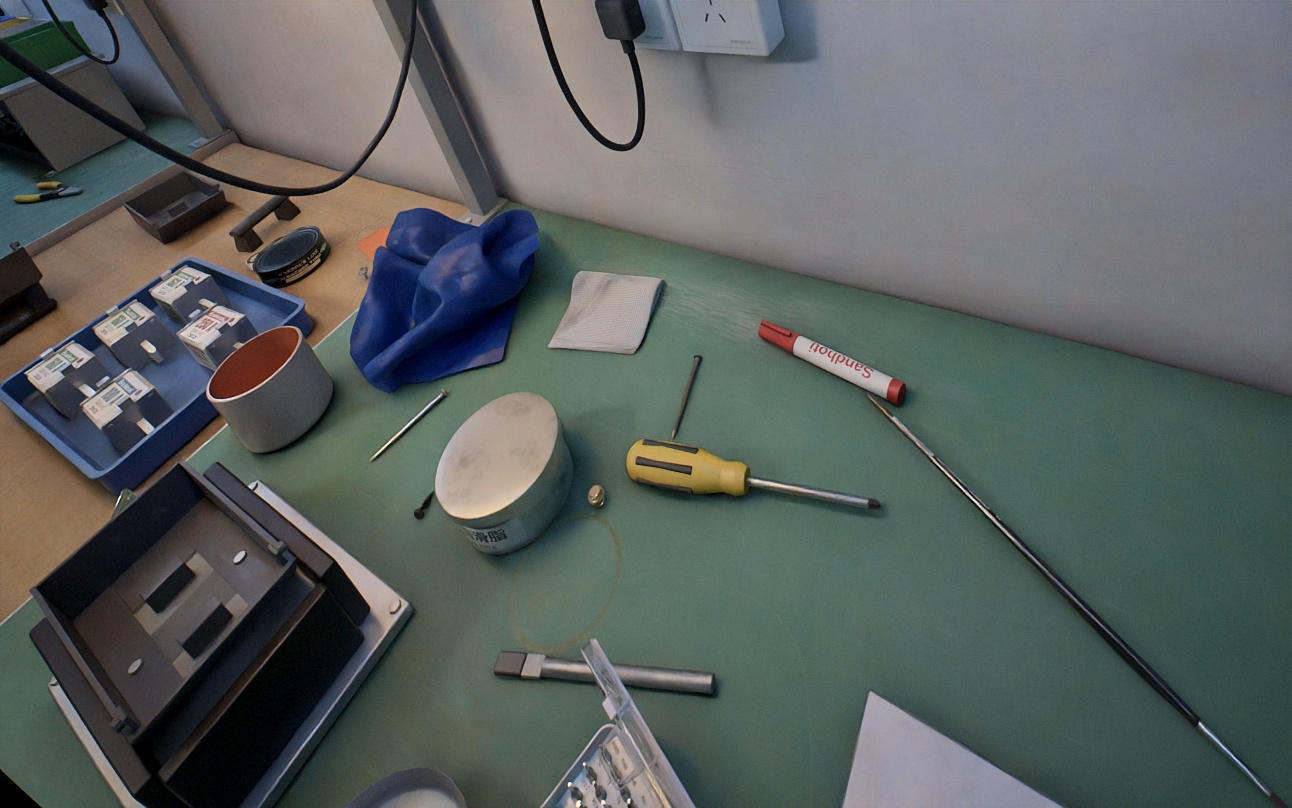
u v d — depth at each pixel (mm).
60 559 604
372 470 589
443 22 811
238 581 471
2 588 590
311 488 587
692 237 759
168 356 808
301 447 627
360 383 681
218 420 705
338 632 444
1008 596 415
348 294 843
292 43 1049
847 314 629
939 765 348
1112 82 450
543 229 845
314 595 435
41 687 491
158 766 390
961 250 578
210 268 894
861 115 565
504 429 537
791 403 560
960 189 550
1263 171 429
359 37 932
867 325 613
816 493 477
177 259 1005
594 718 406
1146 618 393
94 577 483
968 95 508
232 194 1152
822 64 561
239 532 504
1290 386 486
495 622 463
